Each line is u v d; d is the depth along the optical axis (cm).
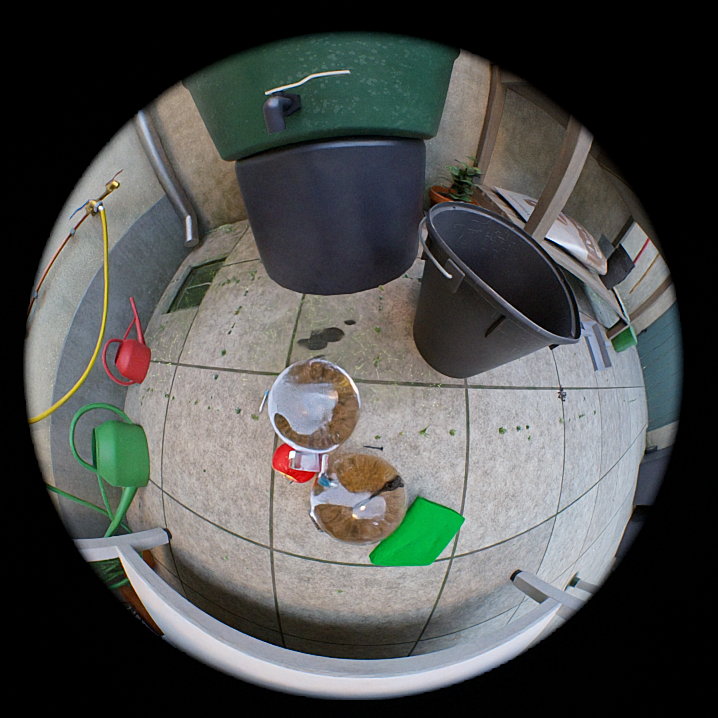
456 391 37.3
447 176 45.9
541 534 20.4
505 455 31.4
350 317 44.3
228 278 52.7
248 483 31.8
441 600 18.3
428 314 28.6
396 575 23.5
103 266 18.3
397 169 21.8
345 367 40.0
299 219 28.4
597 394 32.0
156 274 48.5
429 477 31.6
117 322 32.6
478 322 18.9
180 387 39.6
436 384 38.0
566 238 23.5
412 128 13.0
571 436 29.5
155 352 44.5
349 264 38.6
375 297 46.1
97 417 21.9
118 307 31.8
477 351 23.5
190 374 40.9
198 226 64.2
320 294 46.7
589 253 20.2
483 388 37.1
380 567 24.6
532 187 31.5
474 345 22.9
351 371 39.7
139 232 29.9
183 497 28.9
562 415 32.3
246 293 49.2
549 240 29.2
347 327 43.3
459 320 21.7
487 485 29.5
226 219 67.4
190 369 41.4
